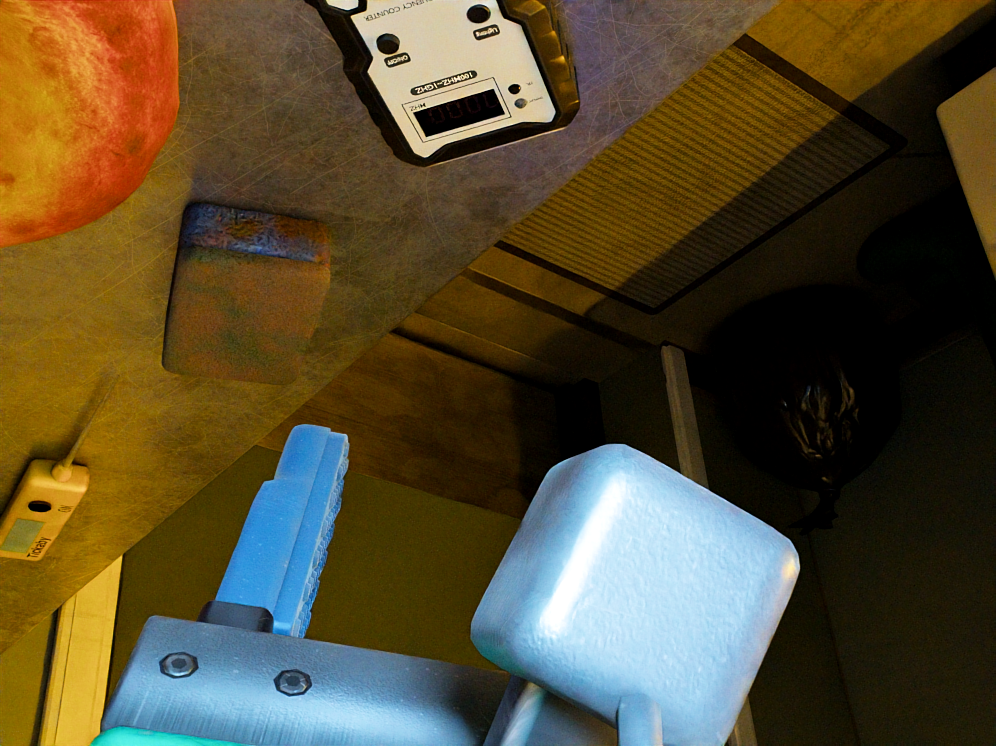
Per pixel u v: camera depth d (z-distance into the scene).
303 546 0.188
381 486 1.954
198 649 0.152
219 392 0.650
